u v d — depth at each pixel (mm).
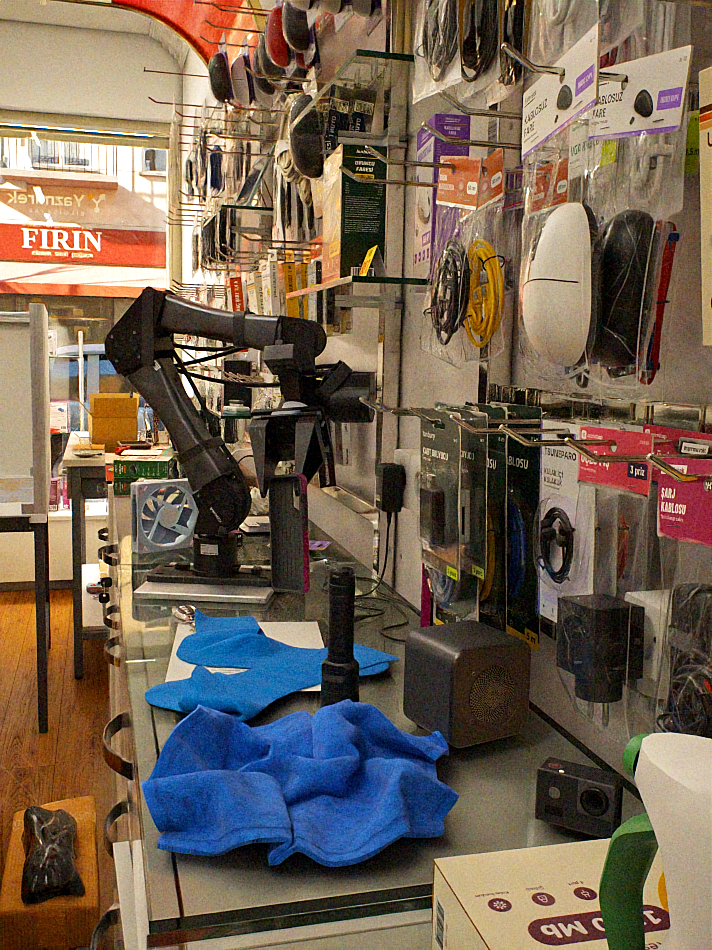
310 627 1207
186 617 1207
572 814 705
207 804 681
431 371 1356
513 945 466
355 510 1685
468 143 783
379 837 654
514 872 532
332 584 908
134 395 4477
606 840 569
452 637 859
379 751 816
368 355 1670
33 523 3194
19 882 1765
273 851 646
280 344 1275
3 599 5009
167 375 1361
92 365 8736
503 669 848
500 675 844
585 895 511
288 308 1709
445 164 883
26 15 4987
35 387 3129
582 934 476
